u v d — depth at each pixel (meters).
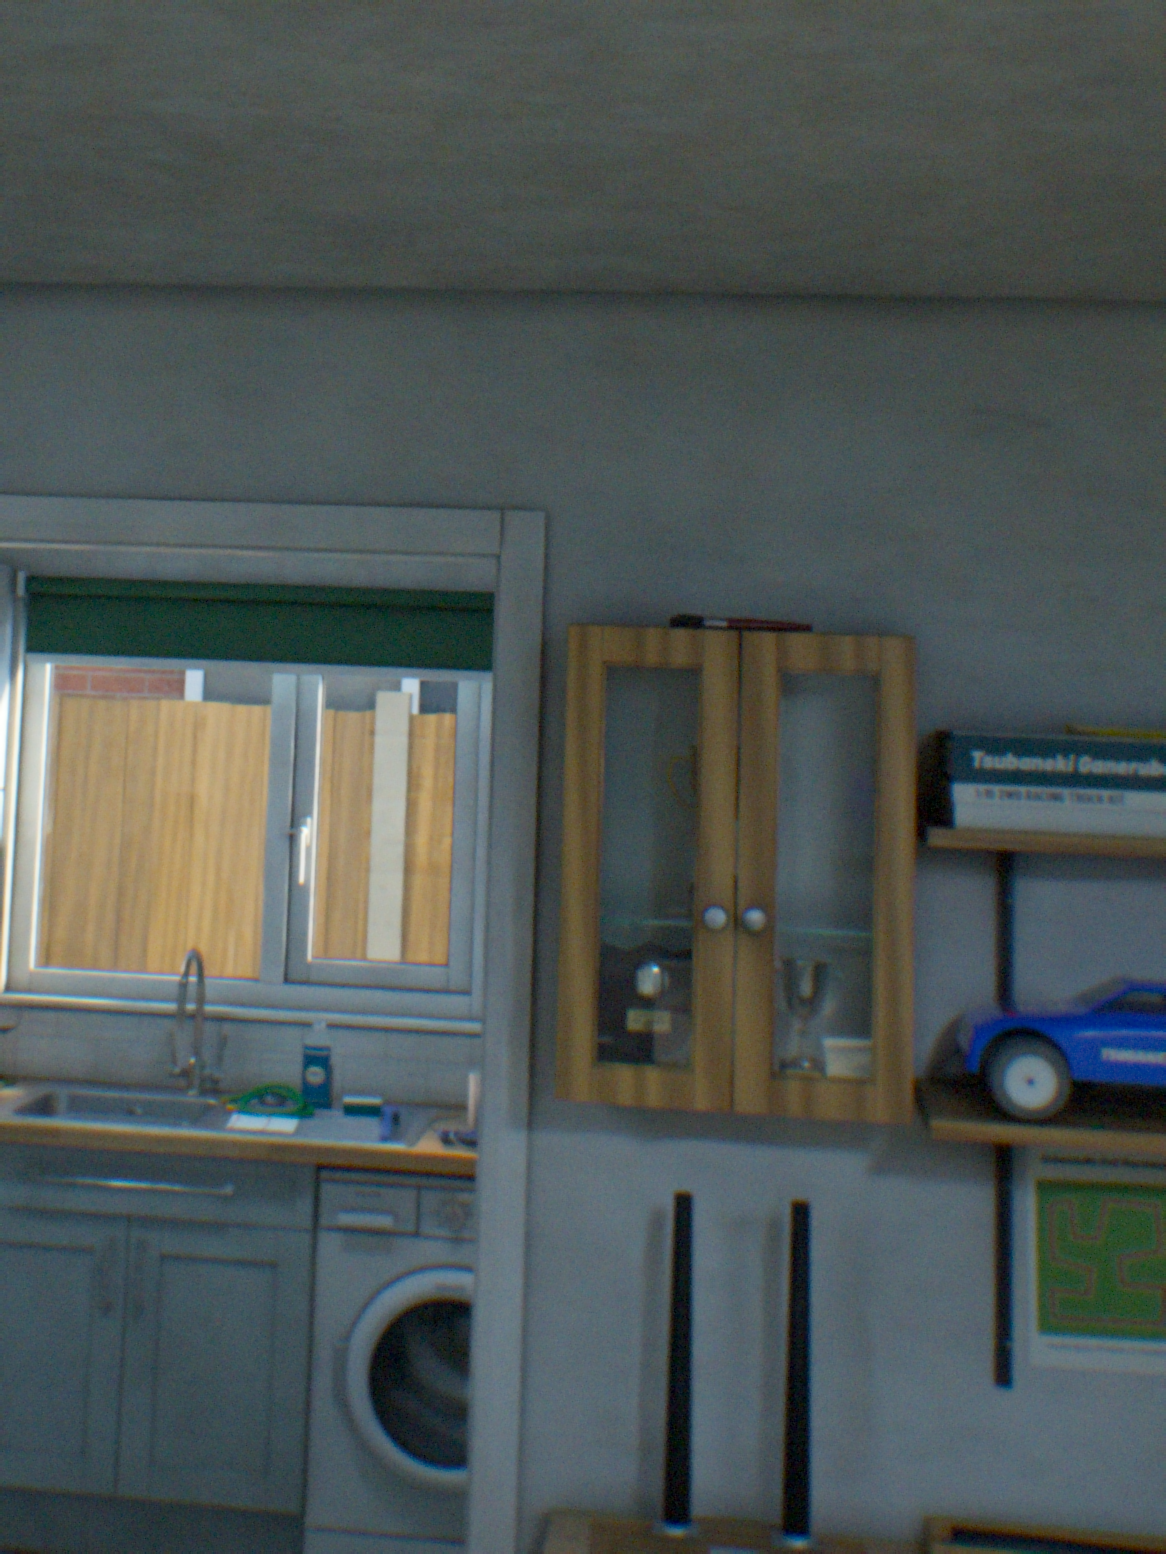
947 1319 3.364
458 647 6.165
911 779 3.219
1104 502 3.481
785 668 3.267
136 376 3.721
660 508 3.574
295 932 6.218
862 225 3.027
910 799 3.216
